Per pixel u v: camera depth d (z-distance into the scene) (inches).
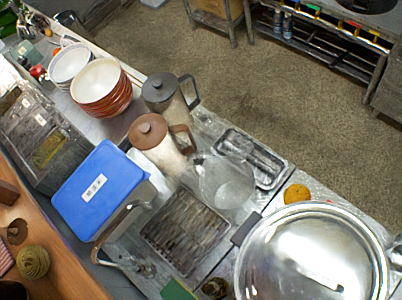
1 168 33.96
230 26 78.70
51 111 40.32
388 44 54.55
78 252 31.36
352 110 71.06
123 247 36.92
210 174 38.39
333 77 75.91
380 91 58.55
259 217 26.58
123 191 32.60
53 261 27.51
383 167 63.86
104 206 32.37
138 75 47.90
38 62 55.78
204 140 40.50
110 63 41.73
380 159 64.74
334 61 68.84
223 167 38.39
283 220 23.77
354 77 74.58
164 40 94.48
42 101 41.65
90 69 42.33
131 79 47.89
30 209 30.54
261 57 83.37
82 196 33.47
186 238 35.59
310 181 35.23
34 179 36.22
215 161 38.95
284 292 21.20
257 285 22.04
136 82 47.37
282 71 79.97
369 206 61.32
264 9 91.13
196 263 34.12
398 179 61.98
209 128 41.06
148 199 37.74
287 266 21.38
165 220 37.05
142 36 97.73
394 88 54.23
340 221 22.69
